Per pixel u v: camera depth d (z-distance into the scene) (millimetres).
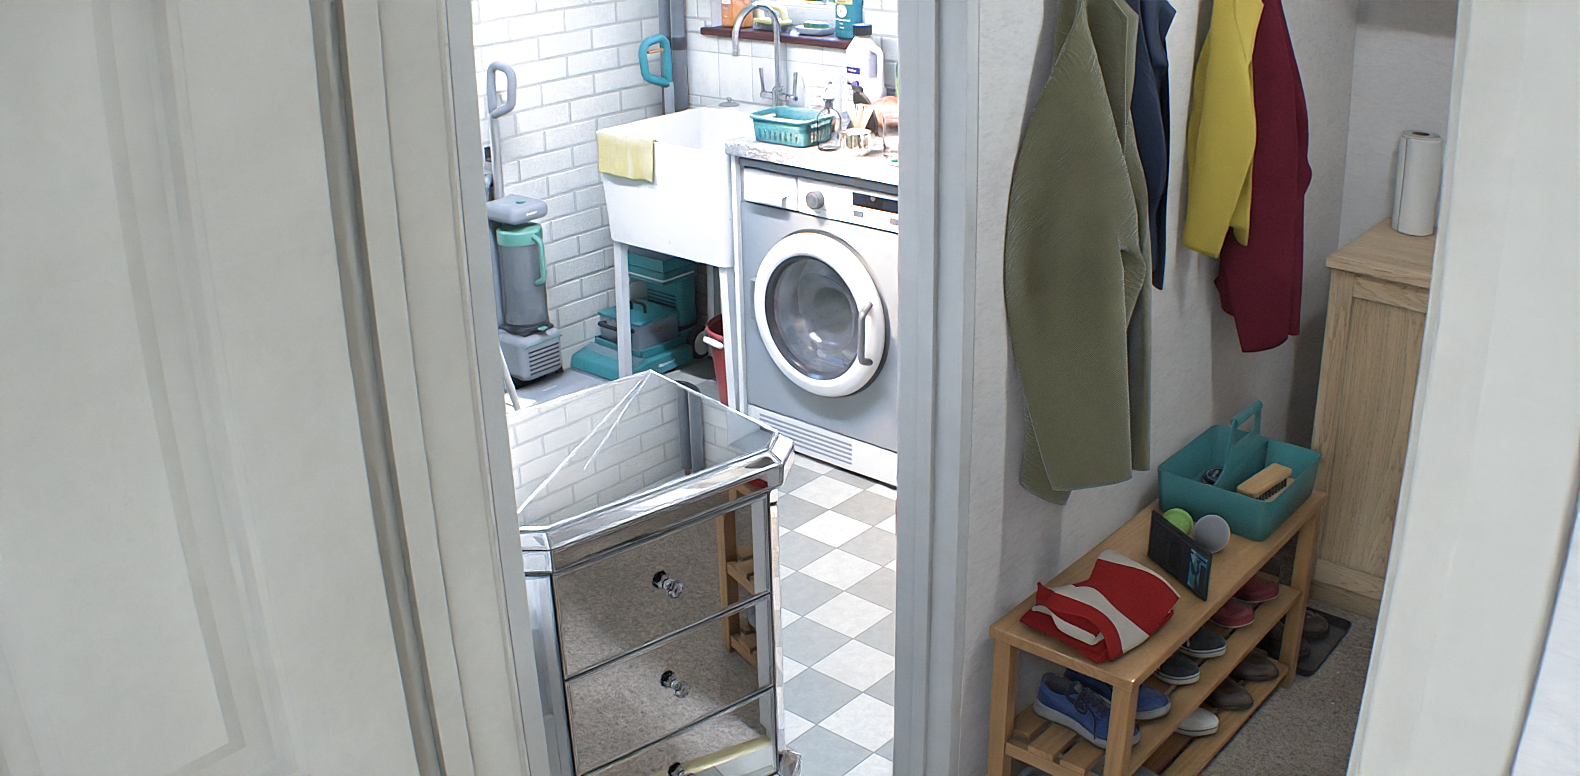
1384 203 3235
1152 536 2497
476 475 1255
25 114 823
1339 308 2938
